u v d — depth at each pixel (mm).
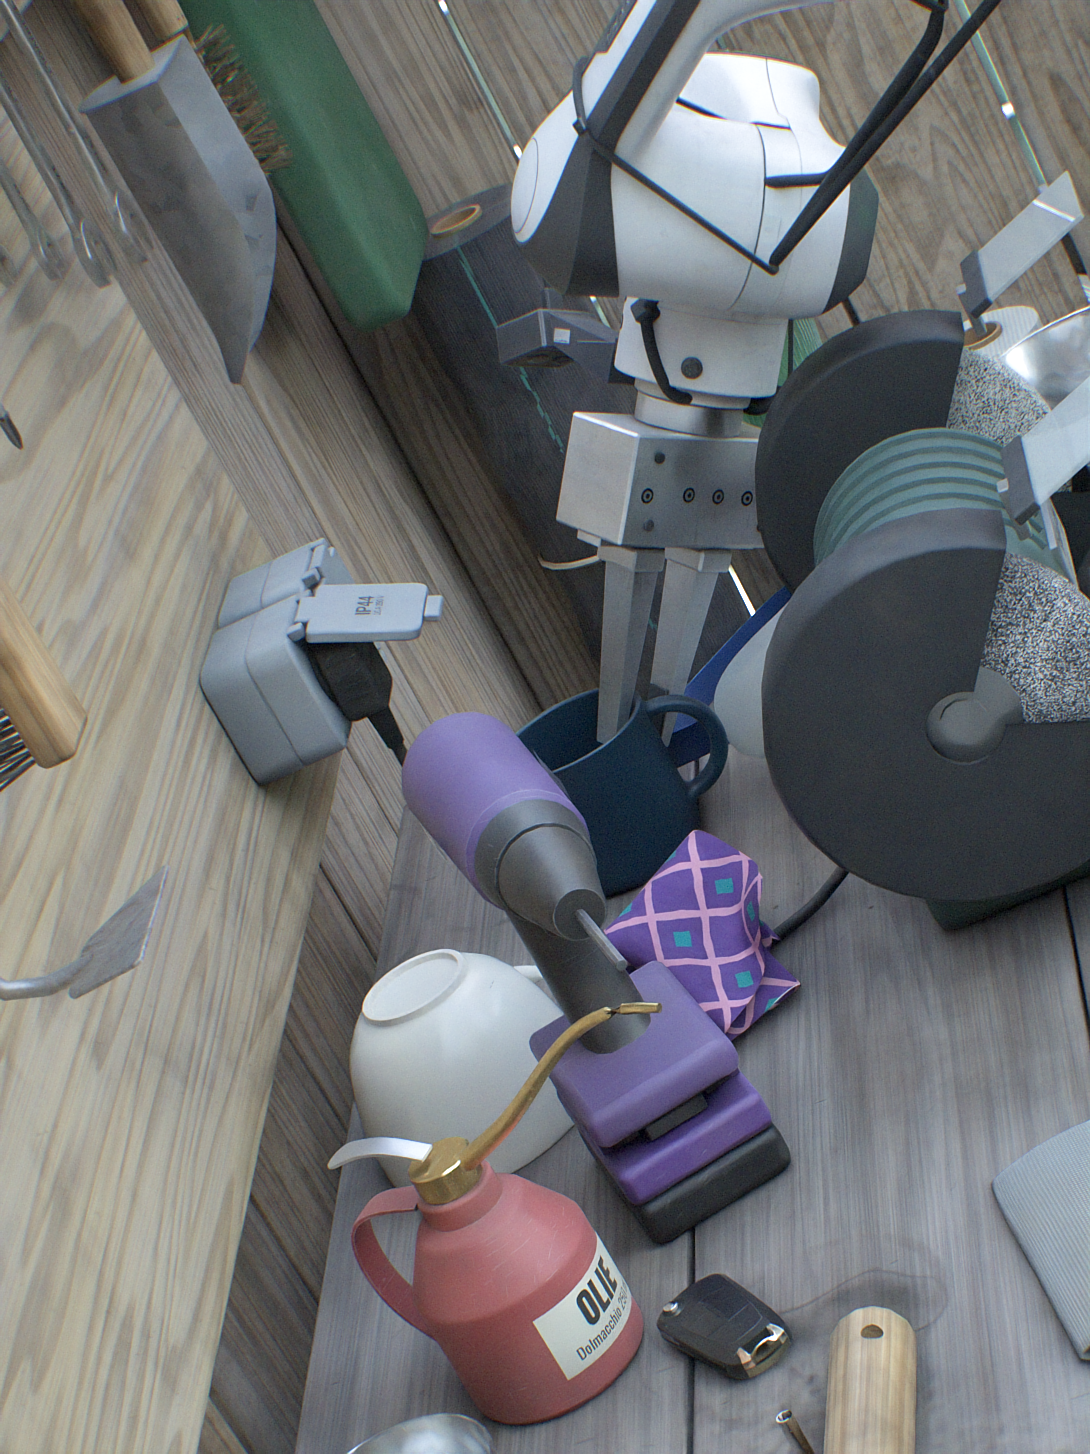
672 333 1748
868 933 1679
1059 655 1496
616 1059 1526
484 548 2650
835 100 2542
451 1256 1423
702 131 1641
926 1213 1451
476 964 1656
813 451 1724
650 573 1805
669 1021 1533
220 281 1947
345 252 2234
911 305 2624
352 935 2051
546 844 1402
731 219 1635
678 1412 1411
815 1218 1487
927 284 2615
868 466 1648
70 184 2077
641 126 1588
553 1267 1423
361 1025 1657
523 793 1437
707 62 1718
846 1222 1474
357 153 2305
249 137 2078
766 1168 1522
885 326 1712
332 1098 1905
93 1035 1457
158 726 1682
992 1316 1368
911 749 1507
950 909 1628
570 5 2505
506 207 2452
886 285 2616
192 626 1790
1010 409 1724
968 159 2565
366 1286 1613
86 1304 1345
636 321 1749
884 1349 1328
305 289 2525
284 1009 1700
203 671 1769
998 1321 1363
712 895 1662
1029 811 1522
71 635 1614
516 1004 1642
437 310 2456
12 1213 1313
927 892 1542
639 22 1557
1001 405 1723
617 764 1801
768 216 1639
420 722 2373
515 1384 1437
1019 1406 1311
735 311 1688
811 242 1648
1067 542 1650
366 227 2246
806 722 1500
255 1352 1656
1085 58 2524
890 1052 1575
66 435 1713
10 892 1430
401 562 2489
